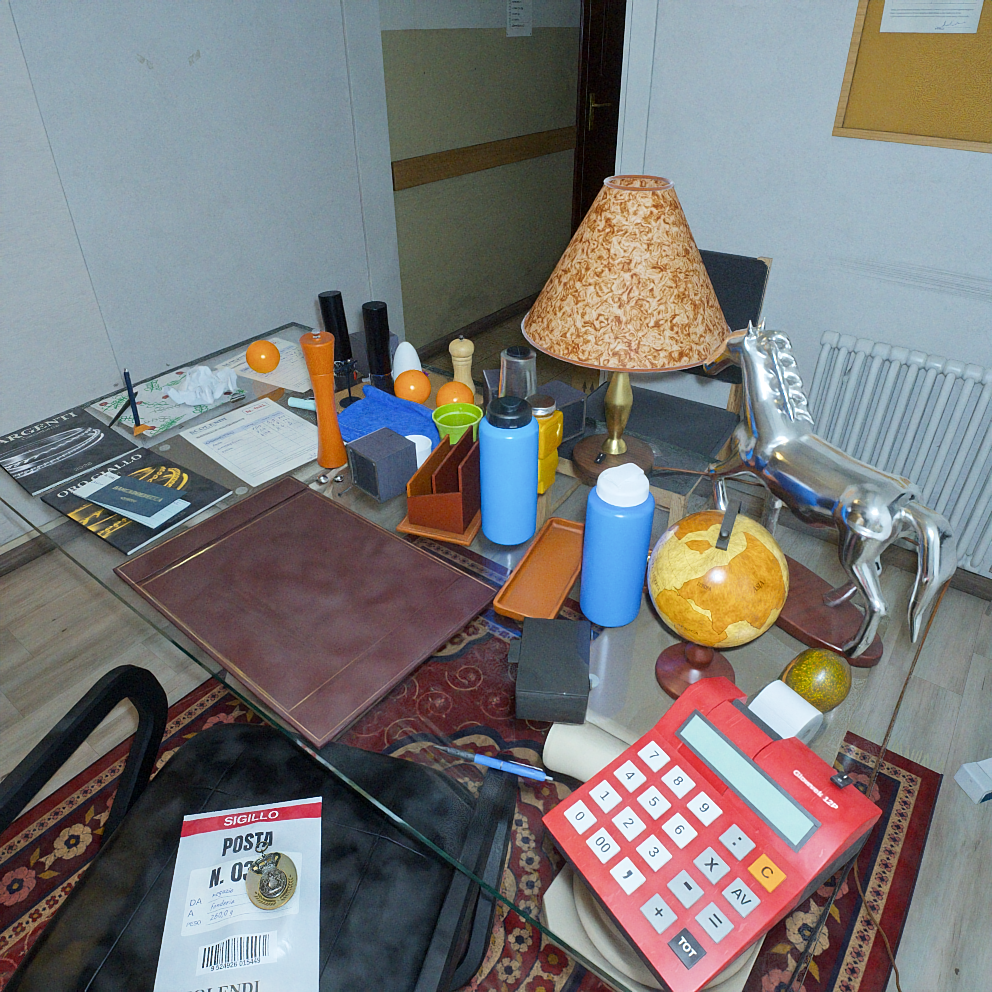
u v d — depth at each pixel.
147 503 1.170
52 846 1.460
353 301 3.056
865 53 1.644
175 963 0.793
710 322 1.065
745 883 0.621
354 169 2.815
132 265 2.230
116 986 0.775
